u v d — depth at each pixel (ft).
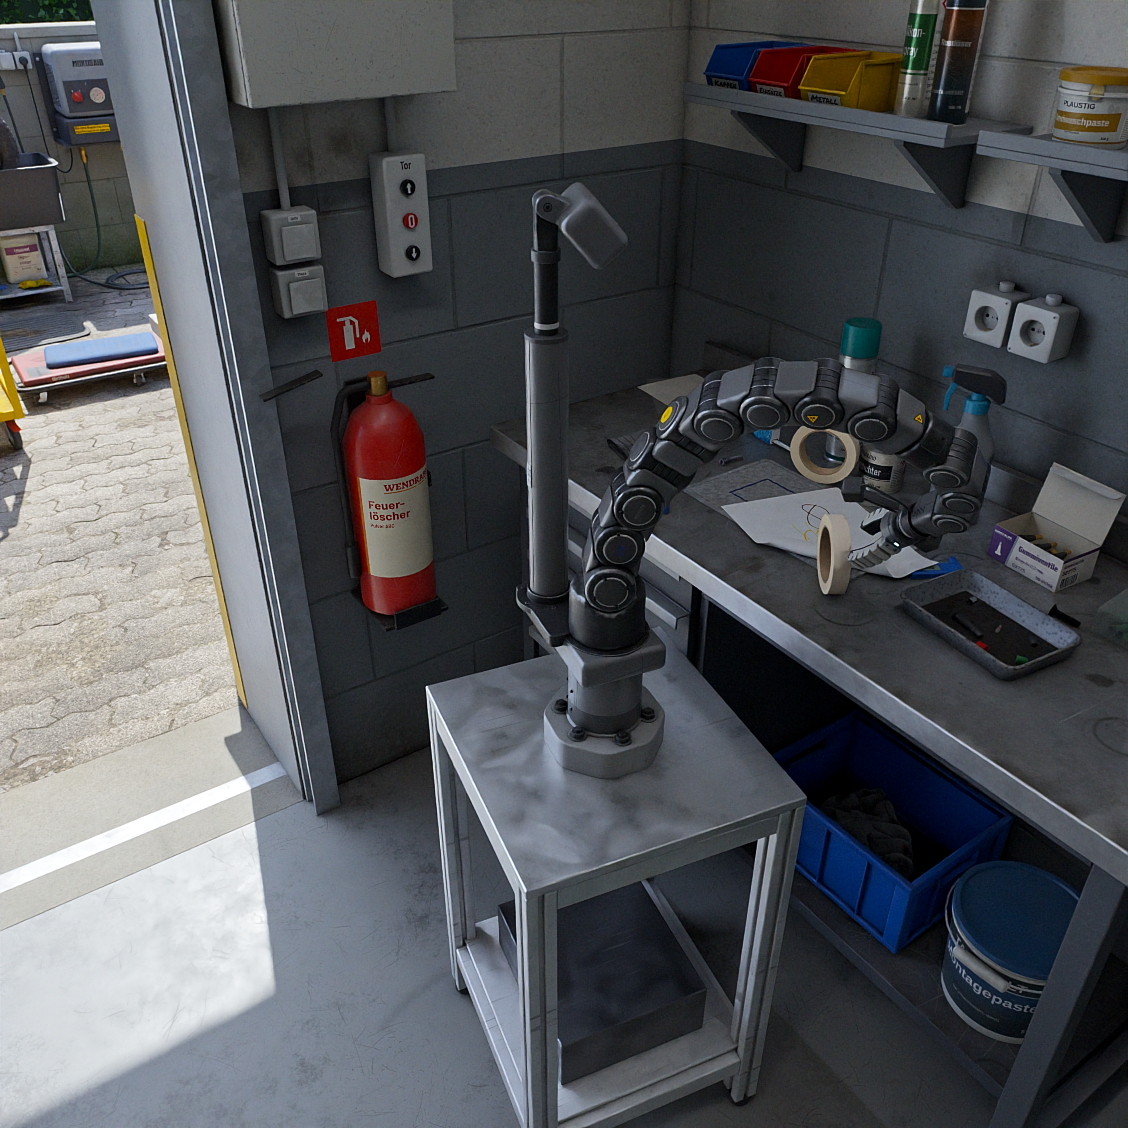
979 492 3.591
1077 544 4.827
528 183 6.270
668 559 5.100
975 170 5.109
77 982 6.147
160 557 10.342
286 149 5.363
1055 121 4.336
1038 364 5.139
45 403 13.703
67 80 16.859
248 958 6.292
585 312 6.957
